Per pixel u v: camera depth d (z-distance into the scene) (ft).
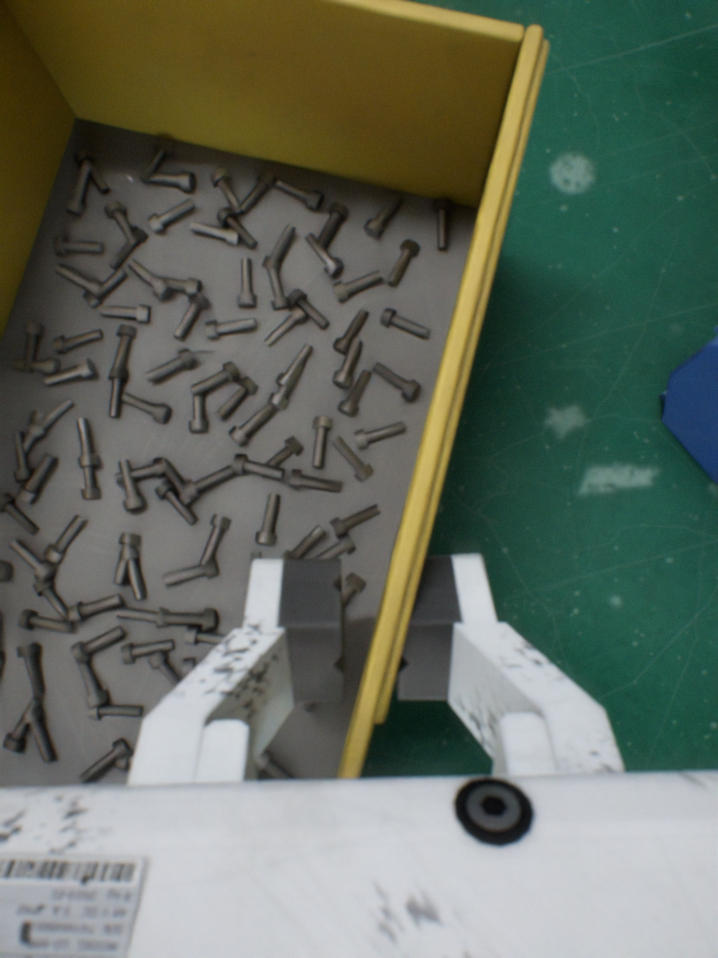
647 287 0.641
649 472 0.618
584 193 0.655
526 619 0.603
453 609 0.380
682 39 0.674
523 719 0.321
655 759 0.585
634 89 0.668
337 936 0.231
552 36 0.678
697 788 0.269
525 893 0.240
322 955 0.227
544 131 0.665
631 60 0.672
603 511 0.614
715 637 0.597
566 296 0.642
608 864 0.246
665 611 0.601
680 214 0.650
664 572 0.606
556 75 0.672
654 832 0.254
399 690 0.403
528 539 0.613
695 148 0.658
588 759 0.306
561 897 0.238
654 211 0.651
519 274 0.646
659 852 0.249
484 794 0.267
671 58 0.672
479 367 0.635
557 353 0.635
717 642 0.597
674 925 0.231
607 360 0.633
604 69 0.672
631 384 0.629
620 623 0.601
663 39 0.674
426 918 0.234
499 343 0.638
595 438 0.623
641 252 0.646
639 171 0.657
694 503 0.613
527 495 0.618
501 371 0.634
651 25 0.677
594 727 0.318
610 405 0.627
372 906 0.237
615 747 0.310
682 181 0.654
